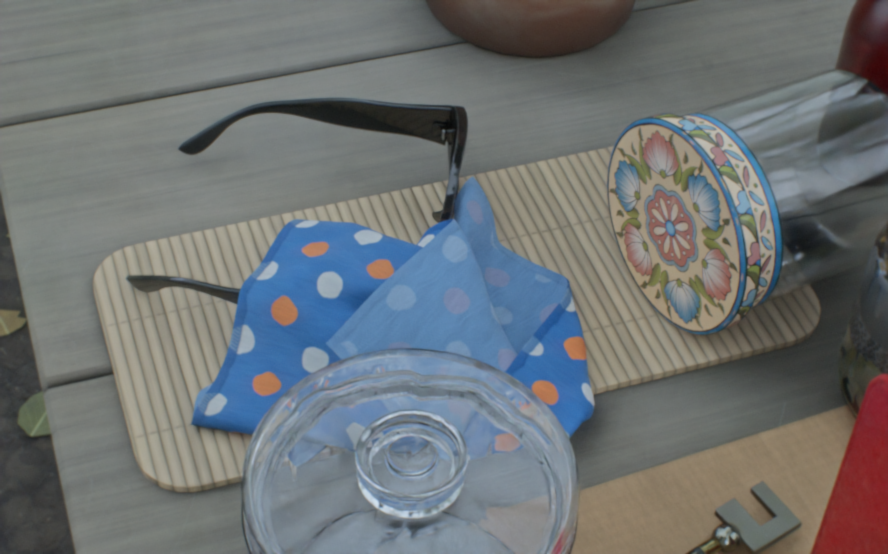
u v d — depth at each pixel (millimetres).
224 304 750
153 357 726
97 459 690
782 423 717
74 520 668
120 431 701
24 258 773
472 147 841
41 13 908
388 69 883
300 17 913
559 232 792
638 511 676
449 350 691
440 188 811
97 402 712
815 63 900
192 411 705
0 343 1678
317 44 897
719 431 713
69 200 802
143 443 692
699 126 703
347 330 699
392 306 695
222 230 785
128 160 824
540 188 814
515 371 697
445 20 900
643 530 669
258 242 780
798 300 765
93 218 794
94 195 805
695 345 743
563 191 813
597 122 858
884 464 521
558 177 820
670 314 744
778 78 890
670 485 686
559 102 869
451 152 807
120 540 662
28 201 800
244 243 779
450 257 709
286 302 708
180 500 677
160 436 695
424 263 705
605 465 697
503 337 707
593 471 695
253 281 716
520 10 860
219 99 861
